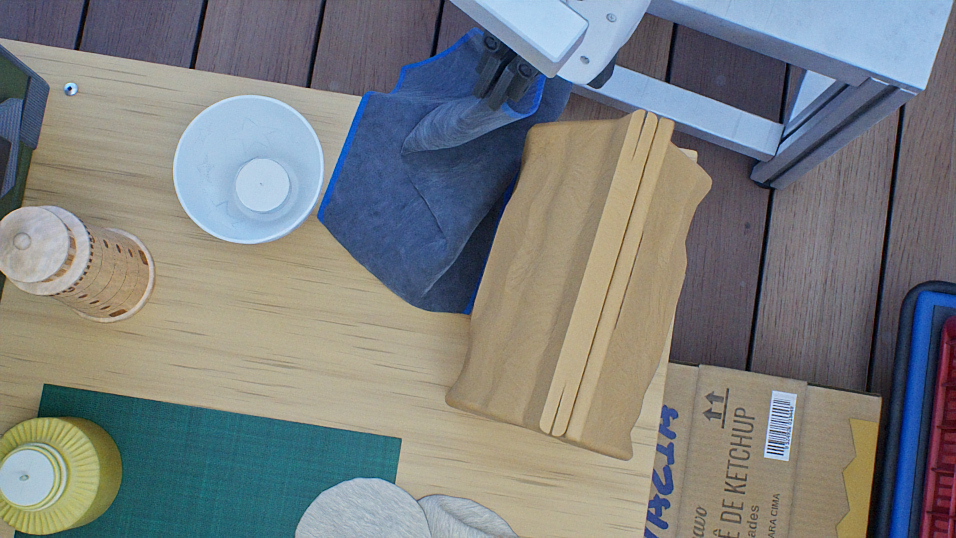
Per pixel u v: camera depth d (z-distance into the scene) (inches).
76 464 31.96
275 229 34.44
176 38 58.37
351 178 35.41
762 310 56.79
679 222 29.12
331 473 34.32
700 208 57.40
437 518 33.61
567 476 34.41
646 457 34.49
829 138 47.62
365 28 58.47
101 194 35.40
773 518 49.25
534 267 28.20
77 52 35.96
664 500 49.27
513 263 28.96
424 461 34.44
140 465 34.32
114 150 35.57
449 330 34.93
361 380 34.73
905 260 57.12
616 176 26.12
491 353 28.55
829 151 48.71
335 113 35.74
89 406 34.53
